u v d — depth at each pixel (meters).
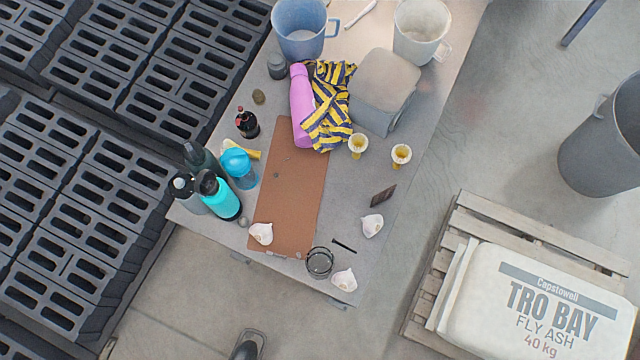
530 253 1.995
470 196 2.067
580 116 2.310
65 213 1.896
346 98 1.371
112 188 1.887
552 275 1.679
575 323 1.627
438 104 1.403
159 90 2.007
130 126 2.134
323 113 1.328
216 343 2.026
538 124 2.300
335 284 1.223
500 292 1.658
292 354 2.012
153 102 2.054
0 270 1.798
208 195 1.081
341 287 1.217
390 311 2.059
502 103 2.332
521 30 2.448
